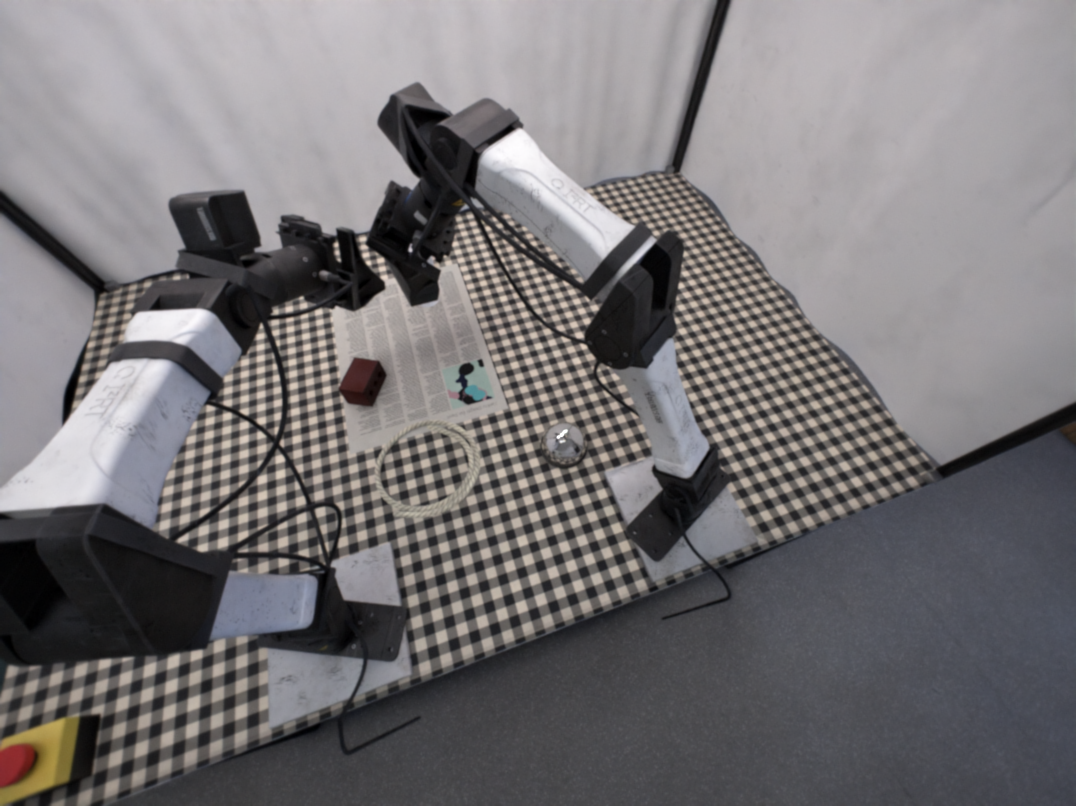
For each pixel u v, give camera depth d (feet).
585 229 1.332
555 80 3.100
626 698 4.327
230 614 1.231
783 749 4.121
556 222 1.369
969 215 2.072
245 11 2.335
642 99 3.426
